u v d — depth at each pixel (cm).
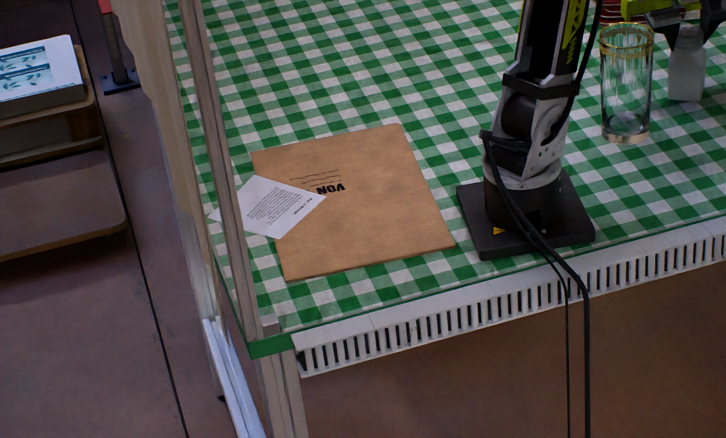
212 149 140.8
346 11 219.6
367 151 185.1
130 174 347.0
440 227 169.5
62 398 281.1
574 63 159.4
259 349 157.1
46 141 347.7
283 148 187.8
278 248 169.3
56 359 291.3
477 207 170.2
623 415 261.3
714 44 199.7
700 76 185.1
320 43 211.8
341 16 218.4
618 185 173.7
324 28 215.7
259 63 208.6
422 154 183.9
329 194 177.7
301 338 156.2
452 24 212.5
